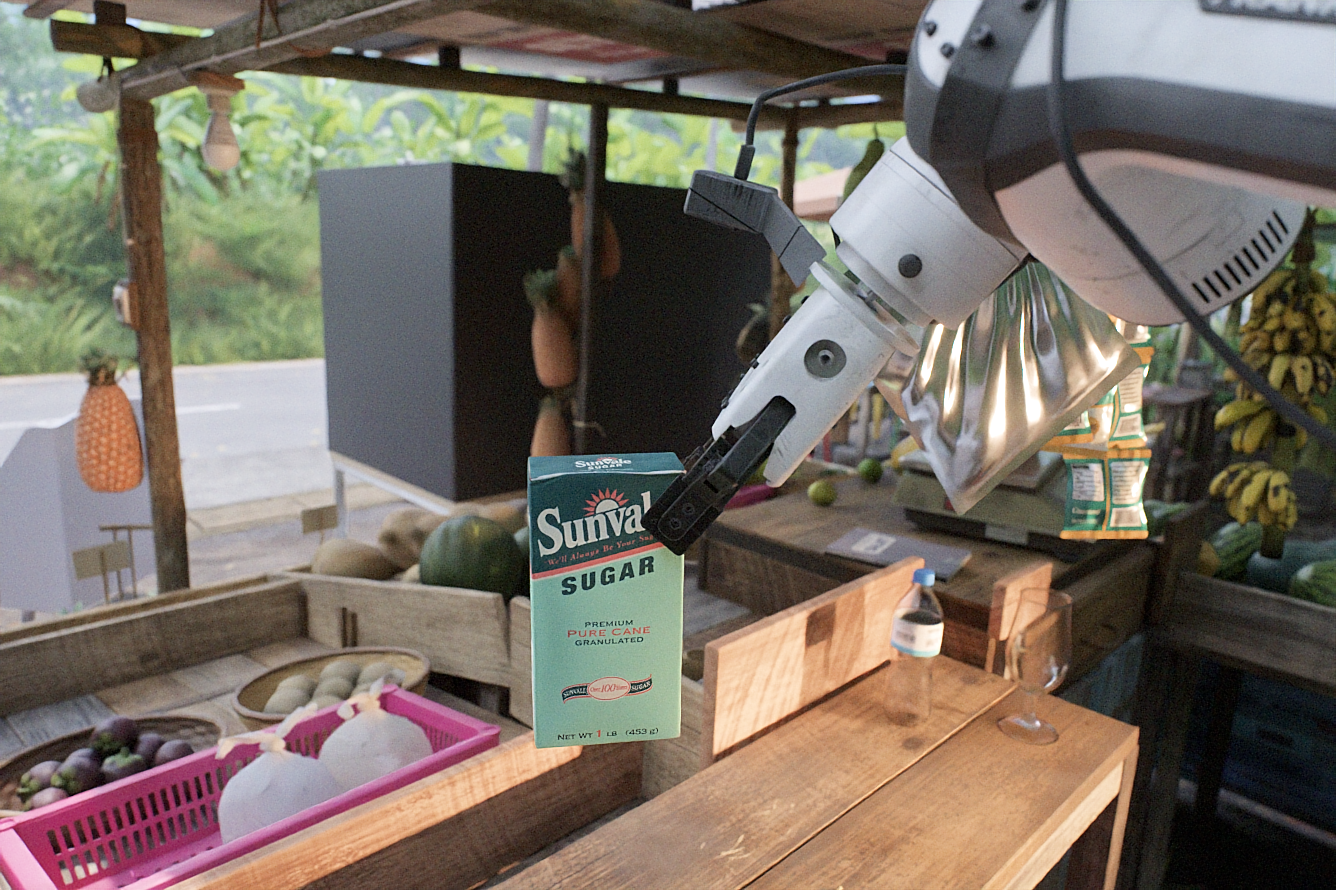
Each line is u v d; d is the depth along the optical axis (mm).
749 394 458
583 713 540
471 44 2253
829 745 1101
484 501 3022
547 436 2818
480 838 1040
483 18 1892
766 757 1069
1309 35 234
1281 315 1489
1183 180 314
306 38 1227
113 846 1143
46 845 1028
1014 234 363
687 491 494
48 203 11117
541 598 519
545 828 1114
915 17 1873
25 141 16431
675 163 19403
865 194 445
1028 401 722
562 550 513
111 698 1673
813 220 7547
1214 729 2557
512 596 1721
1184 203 321
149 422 1934
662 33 1684
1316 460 7207
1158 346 7721
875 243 433
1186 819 2666
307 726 1256
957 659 1372
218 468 5782
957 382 705
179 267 11974
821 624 1204
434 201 2799
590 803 1165
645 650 537
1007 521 1574
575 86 2568
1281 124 233
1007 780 1044
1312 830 2638
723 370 3753
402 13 1064
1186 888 2292
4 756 1432
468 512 2086
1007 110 291
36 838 1022
